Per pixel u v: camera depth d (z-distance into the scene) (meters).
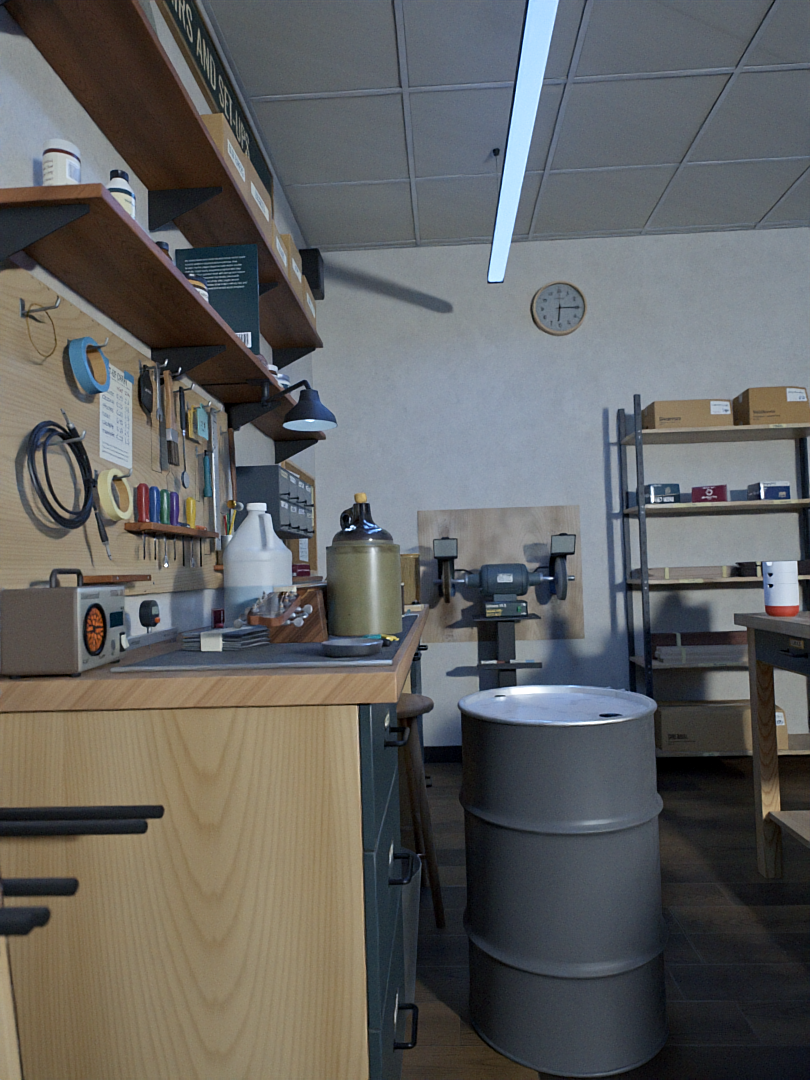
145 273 1.335
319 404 1.840
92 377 1.315
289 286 2.405
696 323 3.938
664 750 3.548
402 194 3.460
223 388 2.170
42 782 1.058
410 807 2.369
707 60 2.603
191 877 1.044
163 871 1.046
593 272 3.973
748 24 2.434
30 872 1.055
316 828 1.038
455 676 3.936
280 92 2.702
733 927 2.059
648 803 1.570
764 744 2.383
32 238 1.084
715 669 3.874
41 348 1.253
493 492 3.959
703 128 3.002
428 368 3.997
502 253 3.068
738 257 3.939
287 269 2.439
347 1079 1.025
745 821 2.891
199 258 1.936
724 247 3.944
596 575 3.919
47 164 1.226
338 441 4.007
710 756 3.847
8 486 1.144
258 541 1.587
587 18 2.378
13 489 1.157
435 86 2.691
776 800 2.376
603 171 3.314
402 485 3.983
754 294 3.929
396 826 1.429
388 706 1.335
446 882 2.415
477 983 1.633
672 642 3.707
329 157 3.133
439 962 1.925
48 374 1.272
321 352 4.027
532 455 3.956
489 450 3.967
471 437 3.974
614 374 3.949
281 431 2.849
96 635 1.126
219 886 1.042
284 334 2.881
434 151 3.115
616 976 1.489
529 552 3.933
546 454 3.952
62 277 1.341
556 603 3.918
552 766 1.503
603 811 1.500
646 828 1.558
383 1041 1.058
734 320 3.929
